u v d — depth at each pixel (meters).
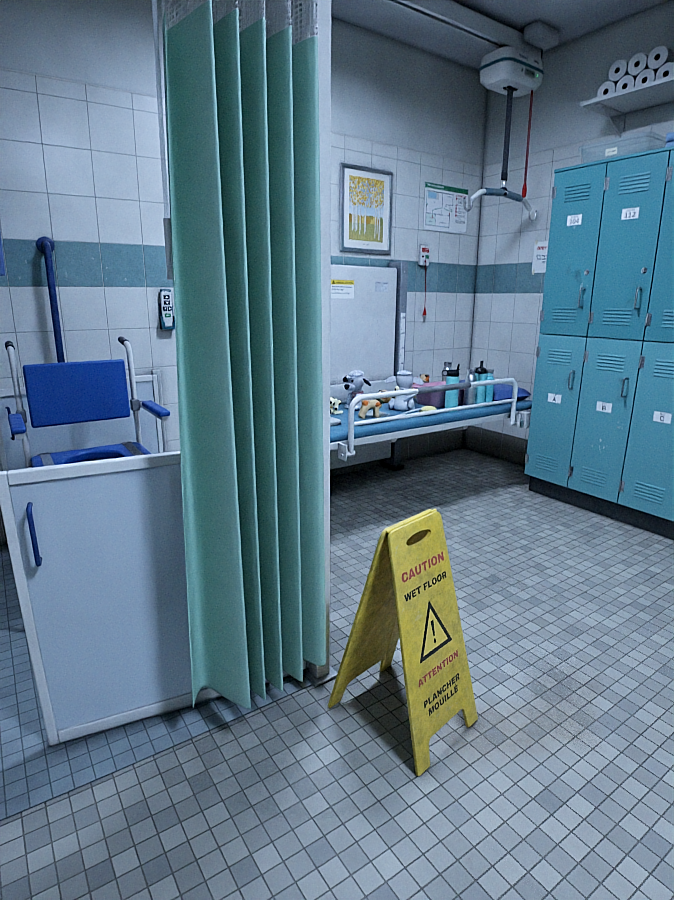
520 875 1.047
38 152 2.210
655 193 2.352
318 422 1.253
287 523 1.298
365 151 3.107
